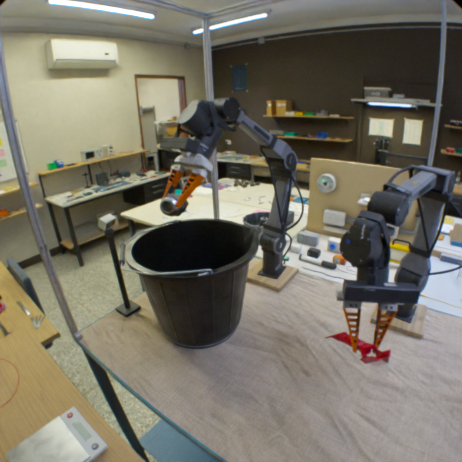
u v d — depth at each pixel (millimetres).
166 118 5602
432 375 588
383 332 489
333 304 874
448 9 2182
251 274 1025
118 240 3585
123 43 3227
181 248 866
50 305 2345
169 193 697
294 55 3653
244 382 629
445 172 559
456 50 2483
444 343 673
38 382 671
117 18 2782
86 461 480
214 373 656
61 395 640
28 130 2664
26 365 722
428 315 783
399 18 2680
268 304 893
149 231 788
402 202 446
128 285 2635
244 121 718
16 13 2065
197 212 2102
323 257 1465
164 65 3821
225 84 4501
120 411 934
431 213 657
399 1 2269
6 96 496
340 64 3346
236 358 697
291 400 577
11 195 2689
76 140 3135
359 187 1482
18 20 2194
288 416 541
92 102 3158
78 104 3028
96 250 3340
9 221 2730
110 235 762
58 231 3152
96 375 828
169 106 5432
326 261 1366
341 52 3273
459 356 624
